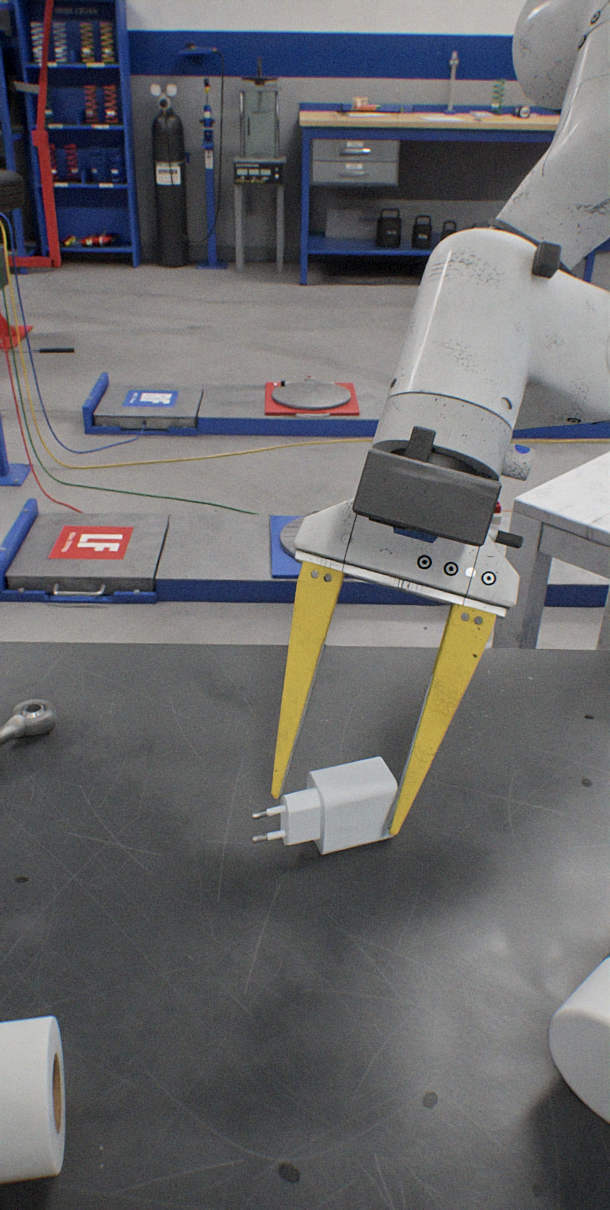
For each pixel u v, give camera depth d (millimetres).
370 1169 381
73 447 3412
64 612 2425
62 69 5731
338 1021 440
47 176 4246
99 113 5856
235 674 678
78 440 3472
